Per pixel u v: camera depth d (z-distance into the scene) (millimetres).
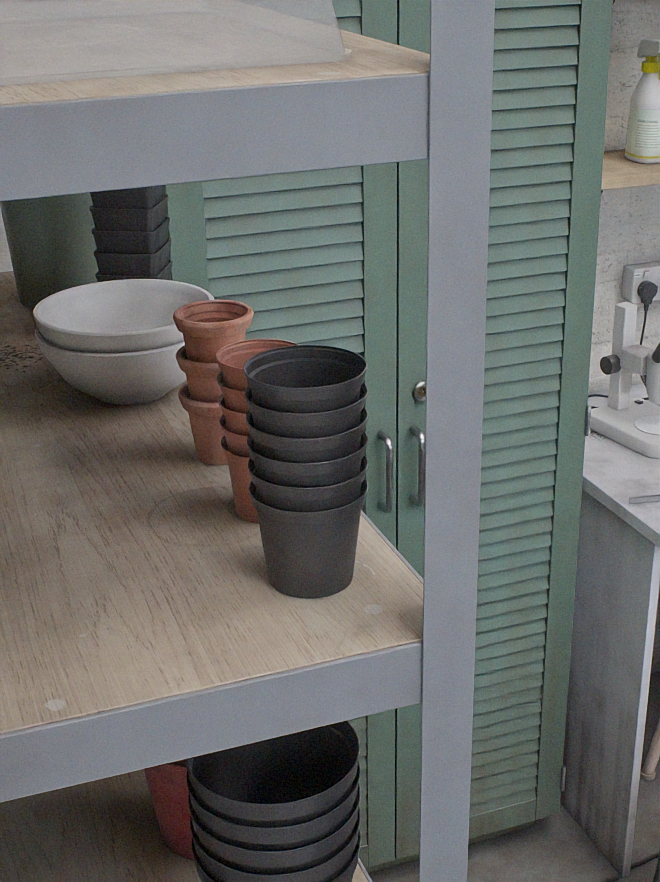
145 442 1213
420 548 2239
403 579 972
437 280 789
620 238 2697
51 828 1289
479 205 780
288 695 869
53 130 678
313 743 1113
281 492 906
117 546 1027
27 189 685
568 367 2208
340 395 881
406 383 2107
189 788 1039
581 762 2640
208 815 1016
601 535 2422
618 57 2539
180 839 1235
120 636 906
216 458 1160
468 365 820
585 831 2671
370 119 738
